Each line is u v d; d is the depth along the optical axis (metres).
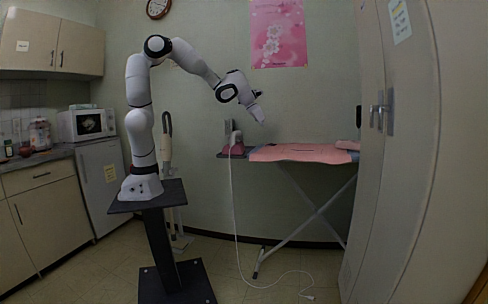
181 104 1.366
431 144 0.290
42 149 0.971
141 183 0.753
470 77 0.232
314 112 1.149
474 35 0.205
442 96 0.265
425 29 0.258
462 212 0.271
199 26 1.244
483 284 0.207
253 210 1.349
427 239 0.306
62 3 1.054
